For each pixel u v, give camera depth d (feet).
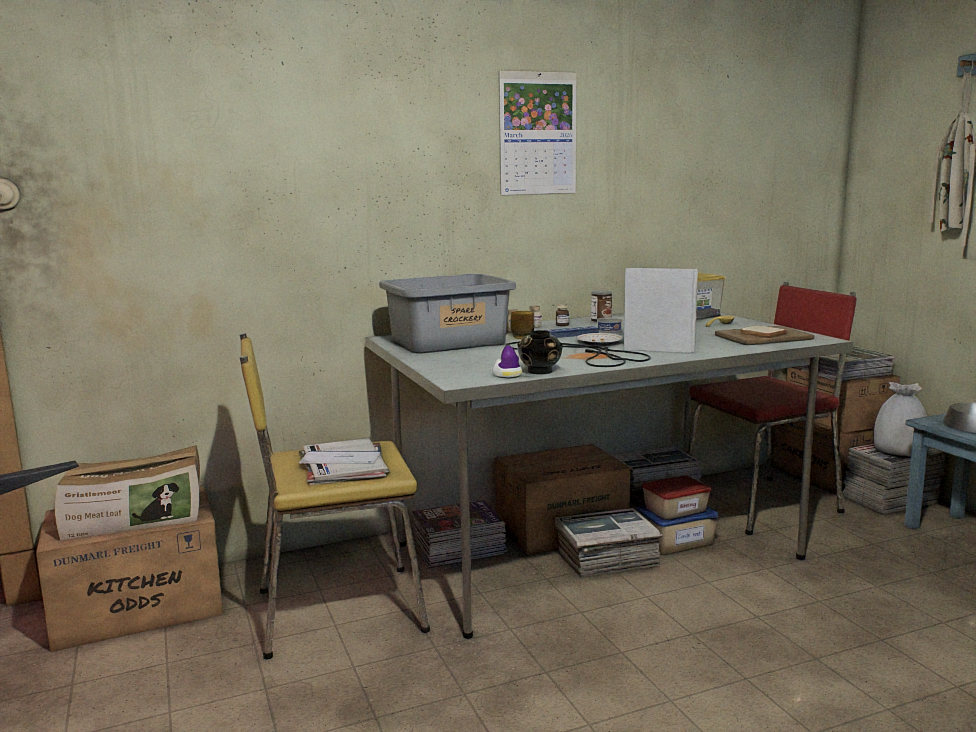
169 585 7.974
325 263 9.095
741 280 11.275
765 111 10.874
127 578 7.805
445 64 9.160
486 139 9.510
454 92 9.260
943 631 7.715
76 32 7.800
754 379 10.865
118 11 7.893
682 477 9.732
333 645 7.648
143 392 8.650
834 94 11.237
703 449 11.610
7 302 8.023
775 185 11.172
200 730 6.527
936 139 10.269
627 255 10.522
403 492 7.513
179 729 6.546
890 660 7.275
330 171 8.919
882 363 10.903
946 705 6.671
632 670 7.177
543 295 10.184
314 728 6.514
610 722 6.512
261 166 8.645
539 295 10.164
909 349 10.928
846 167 11.565
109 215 8.203
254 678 7.178
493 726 6.490
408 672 7.210
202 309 8.705
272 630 7.436
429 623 7.984
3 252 7.929
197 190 8.458
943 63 10.090
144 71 8.071
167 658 7.510
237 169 8.562
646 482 9.966
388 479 7.542
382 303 9.429
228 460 9.124
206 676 7.225
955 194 9.843
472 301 8.426
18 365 8.166
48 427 8.378
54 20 7.717
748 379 10.871
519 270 9.995
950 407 9.479
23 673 7.349
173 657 7.523
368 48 8.817
